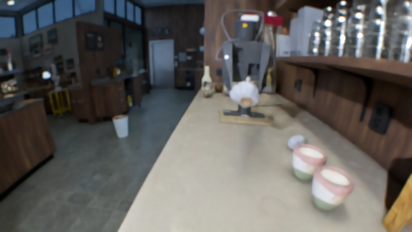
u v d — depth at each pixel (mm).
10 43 3698
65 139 2993
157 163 477
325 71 829
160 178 419
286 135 674
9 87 3993
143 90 7061
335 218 302
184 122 773
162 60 7495
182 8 6203
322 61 451
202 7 6131
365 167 471
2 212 1335
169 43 7092
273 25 1318
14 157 1621
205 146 569
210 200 358
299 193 373
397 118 403
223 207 341
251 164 479
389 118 434
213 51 2034
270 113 955
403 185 377
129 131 3258
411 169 350
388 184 388
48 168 2117
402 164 386
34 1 3320
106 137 3024
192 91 7303
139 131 3251
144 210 329
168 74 7801
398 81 300
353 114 636
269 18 1268
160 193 373
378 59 239
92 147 2678
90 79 3374
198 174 436
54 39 4106
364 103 550
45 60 4448
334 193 279
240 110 829
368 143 551
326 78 828
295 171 412
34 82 4845
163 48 7219
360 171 451
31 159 1893
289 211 327
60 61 4466
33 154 1923
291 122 831
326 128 790
